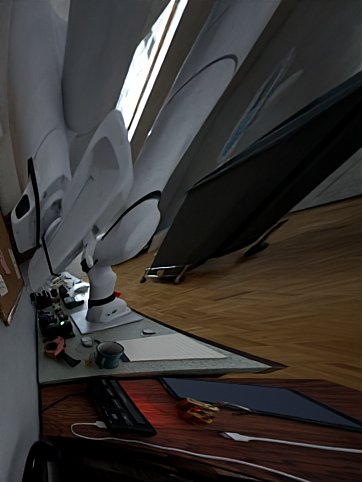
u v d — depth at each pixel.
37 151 0.206
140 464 0.281
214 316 1.227
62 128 0.205
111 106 0.217
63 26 0.223
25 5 0.203
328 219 1.640
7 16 1.084
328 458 0.273
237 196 1.351
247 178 1.316
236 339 1.047
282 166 1.290
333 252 1.357
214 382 0.349
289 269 1.361
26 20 0.203
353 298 1.076
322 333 0.974
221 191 1.398
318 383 0.330
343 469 0.267
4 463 0.202
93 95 0.204
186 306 1.406
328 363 0.878
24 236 0.251
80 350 0.564
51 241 0.237
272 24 2.063
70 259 0.239
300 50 1.991
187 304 1.422
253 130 2.130
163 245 1.754
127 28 0.187
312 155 1.330
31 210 0.218
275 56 2.104
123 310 0.619
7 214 0.579
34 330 0.816
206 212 1.464
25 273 1.035
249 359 0.361
